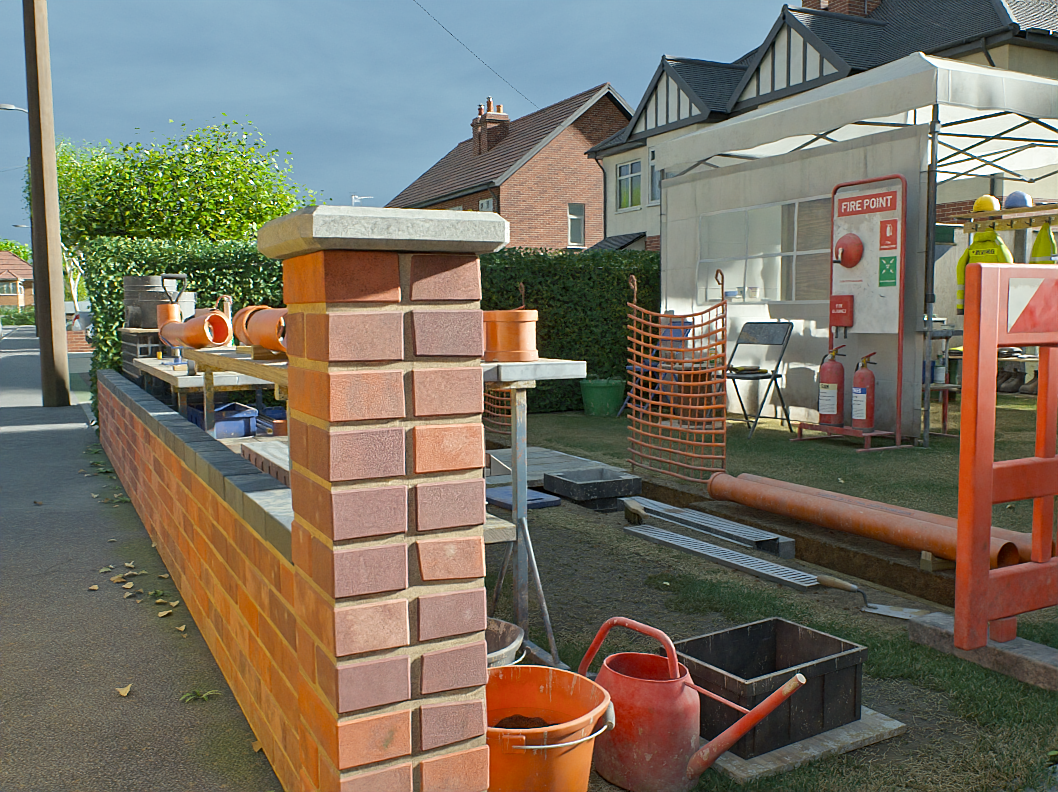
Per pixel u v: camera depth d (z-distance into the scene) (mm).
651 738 1788
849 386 6730
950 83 5998
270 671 1890
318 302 1220
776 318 7390
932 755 1946
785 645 2251
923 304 6154
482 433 1303
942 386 6429
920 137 6107
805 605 2957
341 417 1212
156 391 5830
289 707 1750
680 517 4243
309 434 1287
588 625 2793
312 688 1360
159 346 5732
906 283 6265
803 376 7137
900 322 6086
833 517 3738
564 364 2263
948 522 3449
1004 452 5981
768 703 1679
